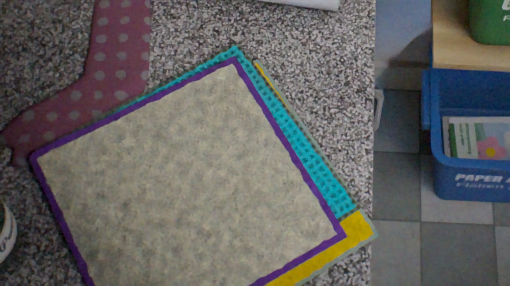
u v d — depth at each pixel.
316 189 0.955
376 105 1.490
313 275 0.914
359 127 1.009
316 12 1.090
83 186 0.948
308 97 1.027
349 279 0.916
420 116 2.019
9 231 0.879
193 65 1.044
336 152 0.991
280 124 0.999
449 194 1.873
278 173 0.963
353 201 0.954
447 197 1.892
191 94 1.011
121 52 1.043
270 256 0.914
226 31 1.071
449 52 1.392
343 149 0.994
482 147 1.963
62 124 0.991
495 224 1.888
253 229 0.929
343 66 1.051
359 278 0.917
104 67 1.030
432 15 1.429
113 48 1.045
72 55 1.046
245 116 0.999
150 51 1.052
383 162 1.955
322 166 0.974
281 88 1.032
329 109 1.020
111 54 1.041
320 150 0.988
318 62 1.053
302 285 0.911
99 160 0.964
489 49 1.397
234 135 0.986
